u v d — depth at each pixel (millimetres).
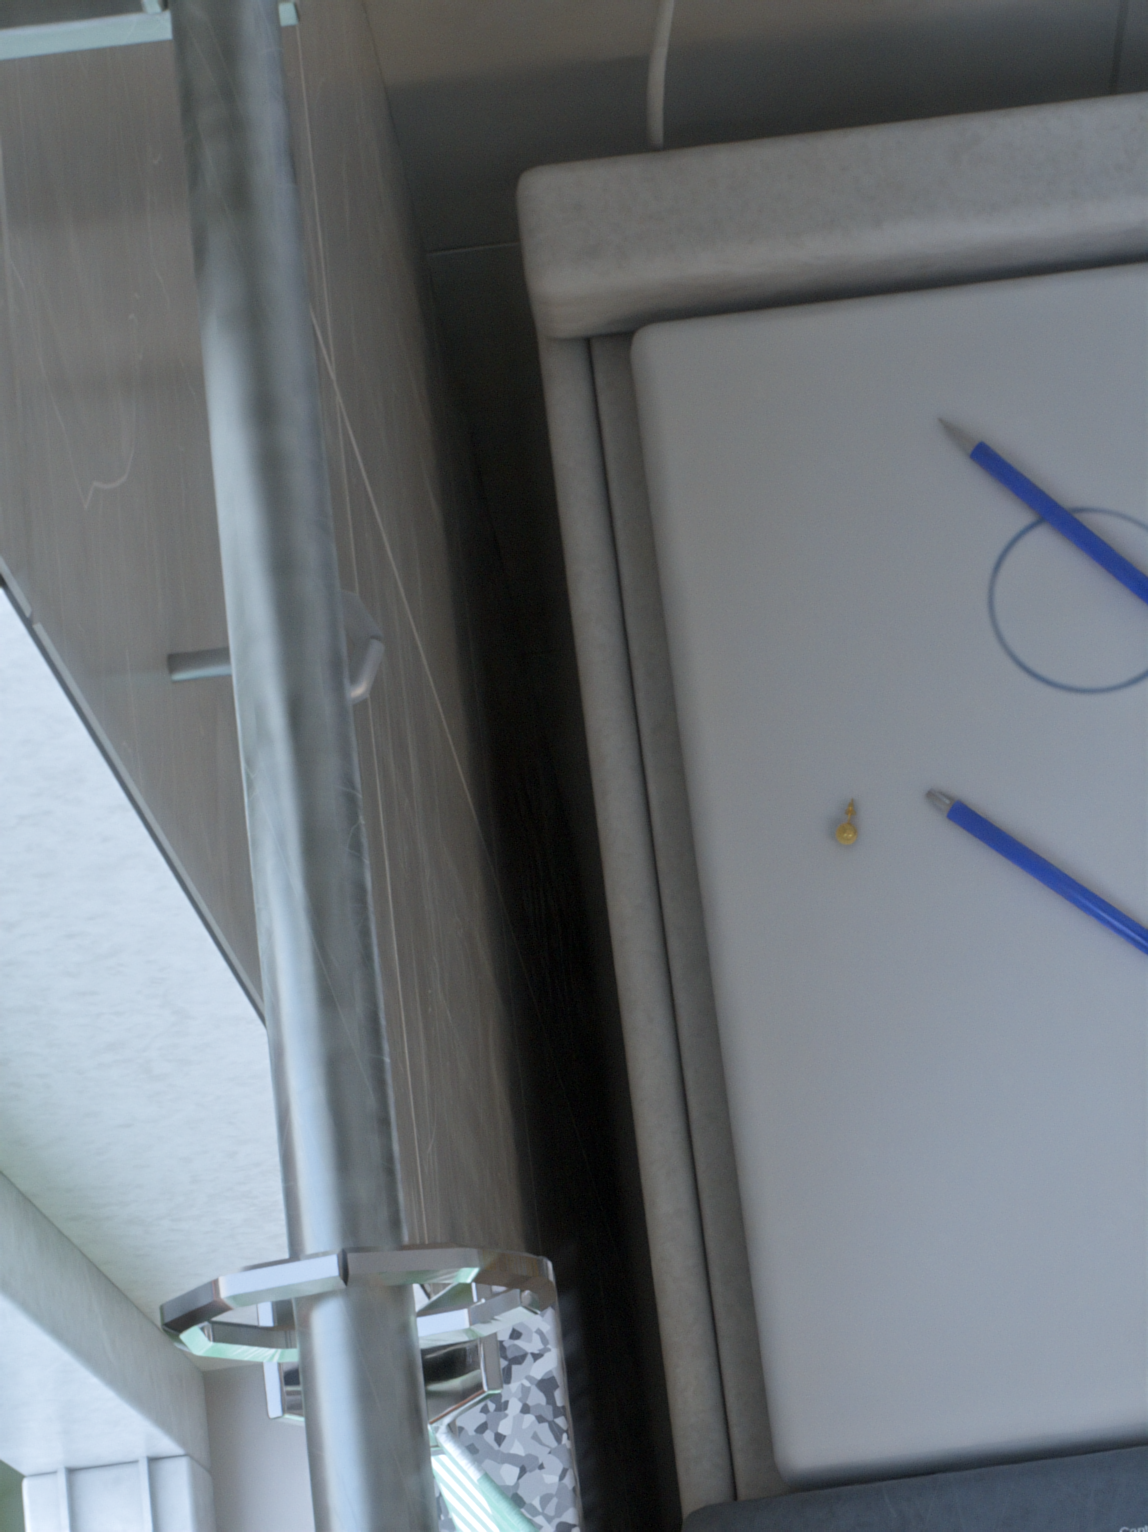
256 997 587
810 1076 1084
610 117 1262
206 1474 850
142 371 549
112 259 533
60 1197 690
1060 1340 1062
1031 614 1124
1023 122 1153
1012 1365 1060
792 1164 1077
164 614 538
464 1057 1008
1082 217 1147
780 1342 1063
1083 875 1101
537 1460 859
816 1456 1054
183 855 525
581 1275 1482
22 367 444
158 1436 806
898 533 1131
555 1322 870
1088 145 1151
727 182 1148
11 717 457
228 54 331
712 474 1137
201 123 330
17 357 442
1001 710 1115
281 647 315
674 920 1129
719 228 1143
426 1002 907
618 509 1167
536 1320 868
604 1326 1622
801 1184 1075
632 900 1131
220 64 330
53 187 487
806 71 1250
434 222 1316
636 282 1146
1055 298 1153
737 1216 1104
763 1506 1036
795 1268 1068
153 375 560
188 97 332
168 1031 596
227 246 326
